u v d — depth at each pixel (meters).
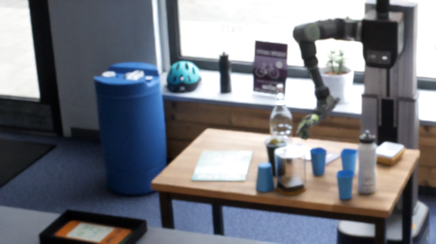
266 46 5.408
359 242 4.462
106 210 5.136
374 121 4.523
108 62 5.777
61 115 5.986
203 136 4.209
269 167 3.709
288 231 4.986
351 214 3.684
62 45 5.797
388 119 4.504
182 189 3.757
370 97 4.479
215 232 4.419
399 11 4.302
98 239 3.110
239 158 3.995
